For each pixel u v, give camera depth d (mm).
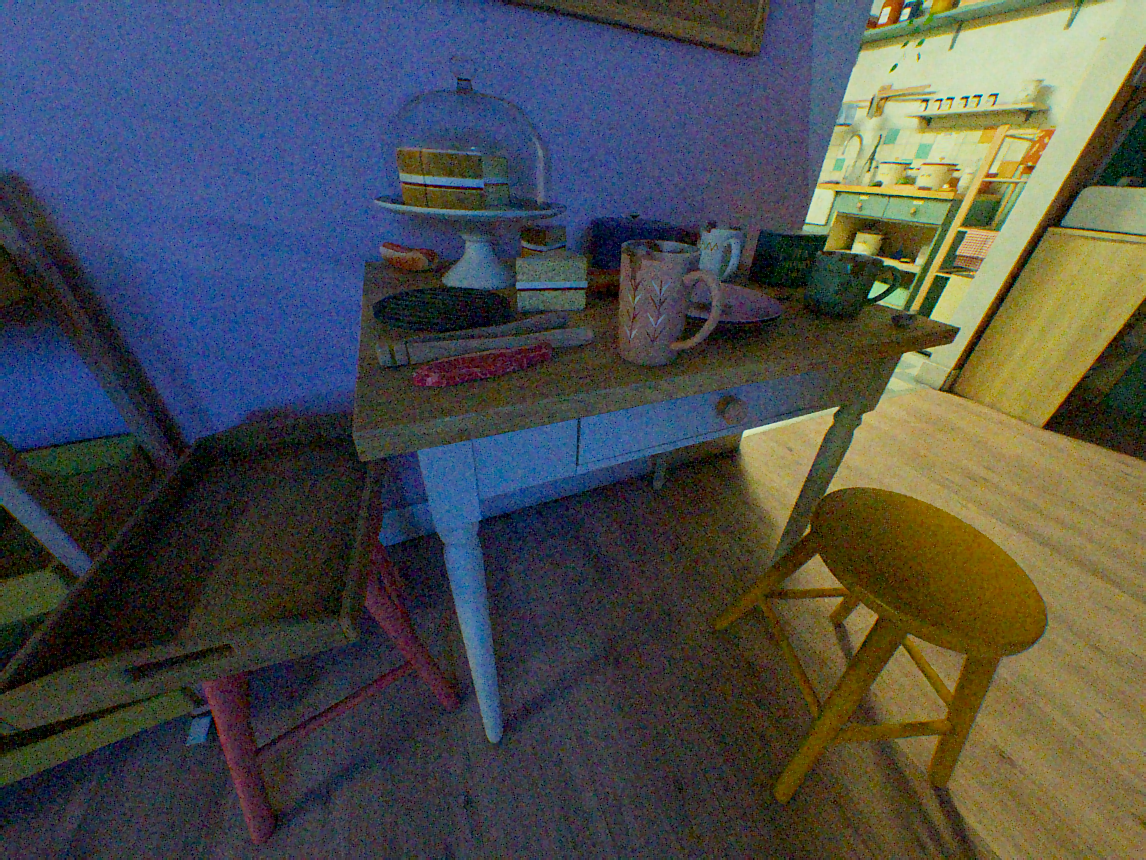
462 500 401
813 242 711
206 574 493
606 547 1136
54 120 528
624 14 713
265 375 779
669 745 751
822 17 882
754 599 832
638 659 880
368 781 685
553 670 851
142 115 556
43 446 692
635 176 886
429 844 626
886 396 2045
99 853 599
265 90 592
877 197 3019
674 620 961
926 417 1886
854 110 3419
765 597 811
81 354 602
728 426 532
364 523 530
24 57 495
